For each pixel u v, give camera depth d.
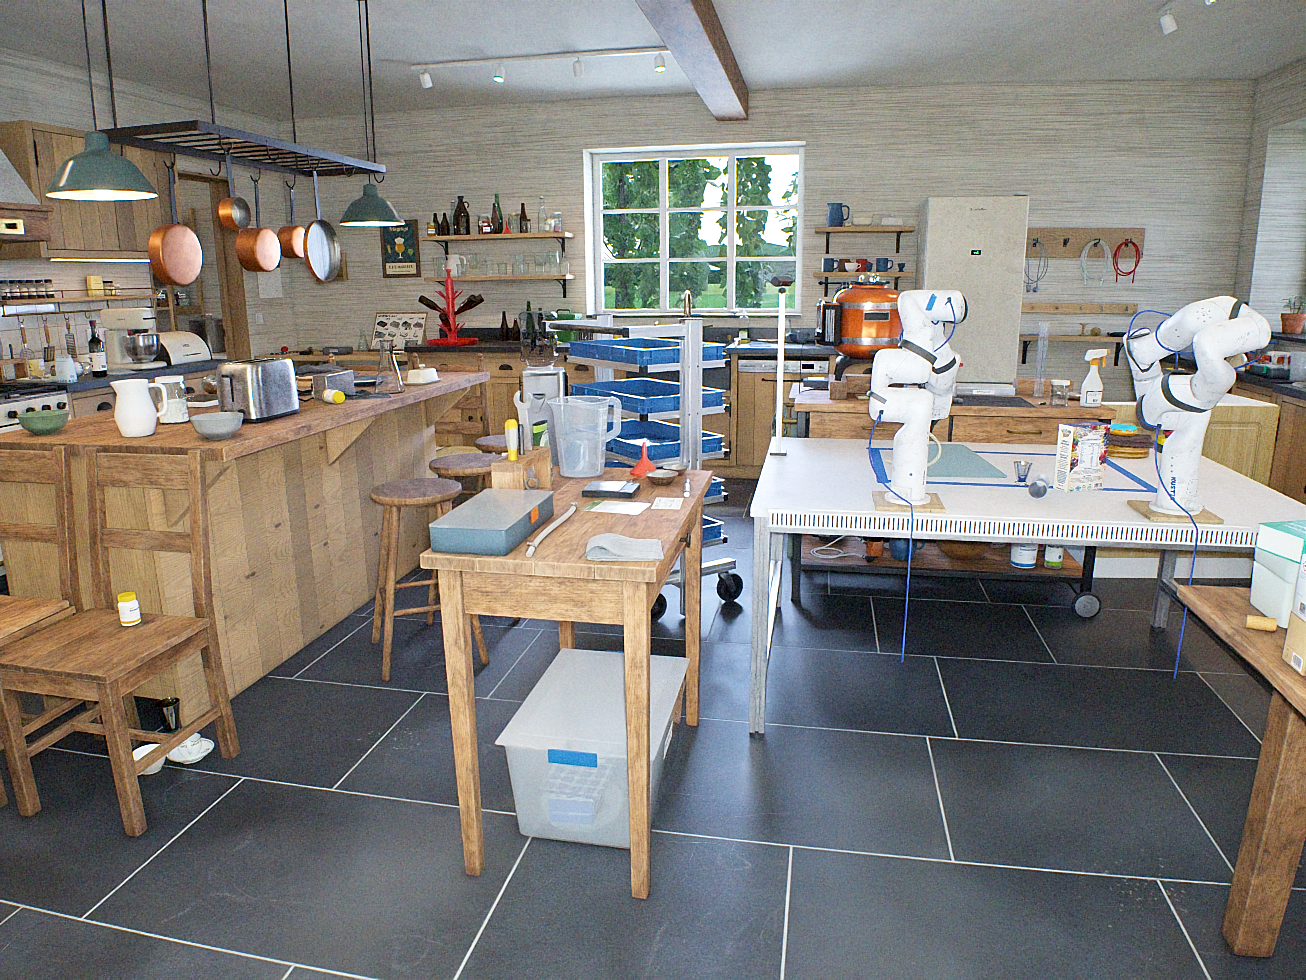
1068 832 2.106
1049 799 2.247
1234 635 1.396
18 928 1.782
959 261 5.305
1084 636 3.283
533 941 1.784
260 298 6.551
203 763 2.459
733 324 6.307
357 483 3.618
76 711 2.756
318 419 2.807
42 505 2.555
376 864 2.028
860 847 2.076
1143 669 2.987
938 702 2.792
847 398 3.605
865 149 5.844
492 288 6.607
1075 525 2.220
